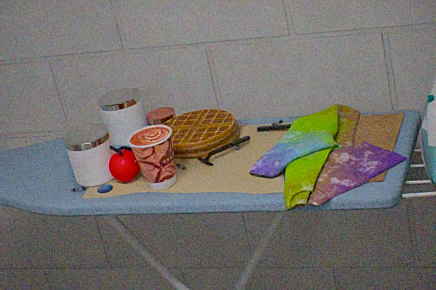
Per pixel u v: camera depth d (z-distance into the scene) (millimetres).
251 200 1908
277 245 2530
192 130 2158
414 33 2164
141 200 1995
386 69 2222
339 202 1848
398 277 2468
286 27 2245
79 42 2421
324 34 2229
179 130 2163
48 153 2296
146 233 2634
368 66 2231
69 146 2059
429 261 2421
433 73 2194
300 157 1966
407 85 2225
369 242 2446
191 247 2613
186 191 1988
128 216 2626
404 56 2195
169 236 2617
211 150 2104
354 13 2183
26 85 2525
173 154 2008
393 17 2161
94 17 2376
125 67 2416
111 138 2249
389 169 1903
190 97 2402
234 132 2139
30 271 2818
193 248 2612
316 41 2239
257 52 2294
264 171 1956
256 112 2368
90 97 2486
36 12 2417
